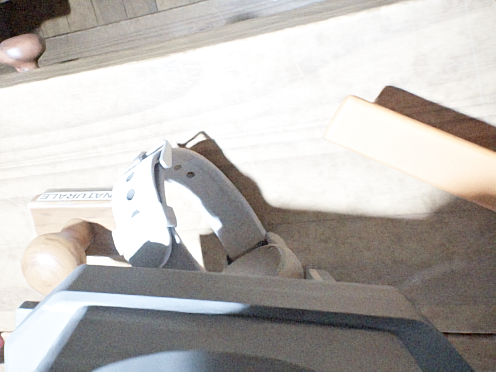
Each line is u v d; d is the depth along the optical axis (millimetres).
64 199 257
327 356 117
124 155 257
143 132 248
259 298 141
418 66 203
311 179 235
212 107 233
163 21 953
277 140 231
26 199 287
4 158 278
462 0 190
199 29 942
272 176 240
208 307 137
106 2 1132
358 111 182
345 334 128
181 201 260
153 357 80
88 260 295
